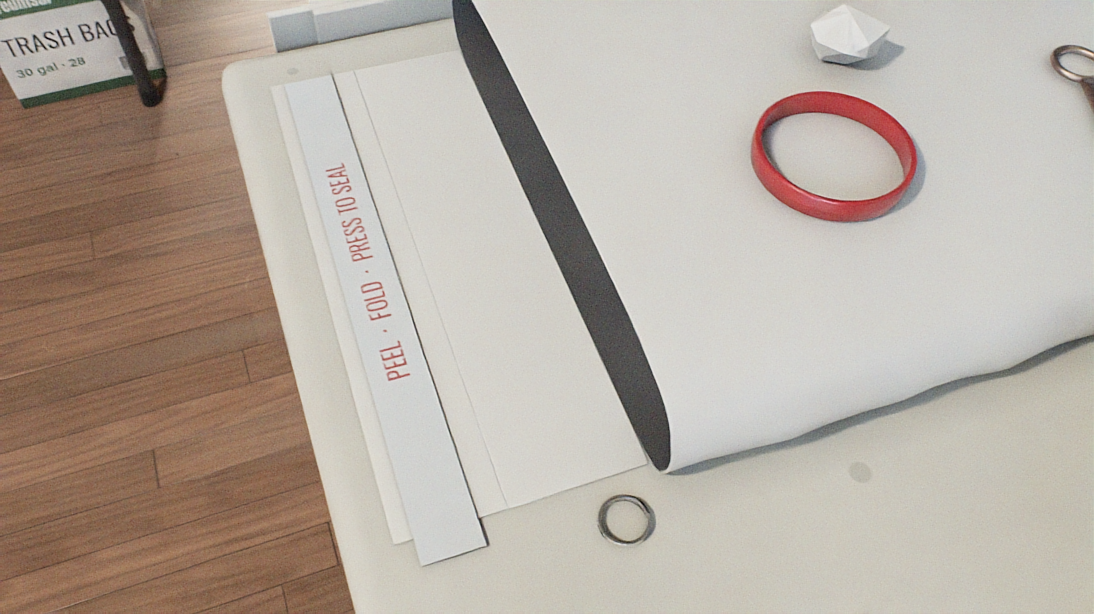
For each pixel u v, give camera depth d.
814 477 0.372
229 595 1.074
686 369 0.339
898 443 0.382
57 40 1.464
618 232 0.368
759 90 0.421
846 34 0.414
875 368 0.354
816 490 0.369
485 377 0.392
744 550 0.353
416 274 0.423
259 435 1.196
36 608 1.057
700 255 0.365
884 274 0.366
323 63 0.508
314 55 0.512
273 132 0.476
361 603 0.340
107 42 1.500
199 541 1.110
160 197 1.429
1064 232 0.383
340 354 0.398
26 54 1.462
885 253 0.371
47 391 1.223
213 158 1.482
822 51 0.425
